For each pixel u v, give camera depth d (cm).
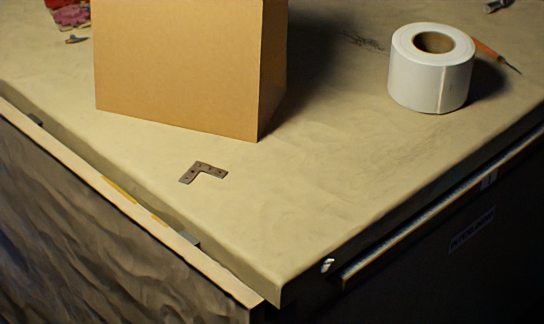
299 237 155.2
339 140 175.2
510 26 209.4
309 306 163.2
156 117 177.1
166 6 163.9
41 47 197.3
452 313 207.3
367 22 208.2
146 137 174.3
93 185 165.7
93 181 166.2
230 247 153.5
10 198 196.2
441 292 197.4
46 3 207.9
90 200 168.4
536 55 200.3
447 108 182.1
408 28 185.5
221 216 158.5
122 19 168.1
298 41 201.3
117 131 175.5
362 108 183.3
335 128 178.0
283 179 166.2
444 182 171.7
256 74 166.5
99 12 168.9
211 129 174.9
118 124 177.2
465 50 180.1
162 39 167.5
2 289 224.4
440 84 178.4
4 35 200.8
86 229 174.6
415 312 192.2
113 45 171.6
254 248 152.9
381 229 162.4
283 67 182.8
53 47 197.4
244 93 168.9
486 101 186.4
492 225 200.8
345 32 204.7
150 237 157.8
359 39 202.7
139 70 172.5
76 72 190.3
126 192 170.5
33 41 199.1
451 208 172.9
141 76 173.0
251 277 152.2
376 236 162.2
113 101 178.3
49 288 201.6
